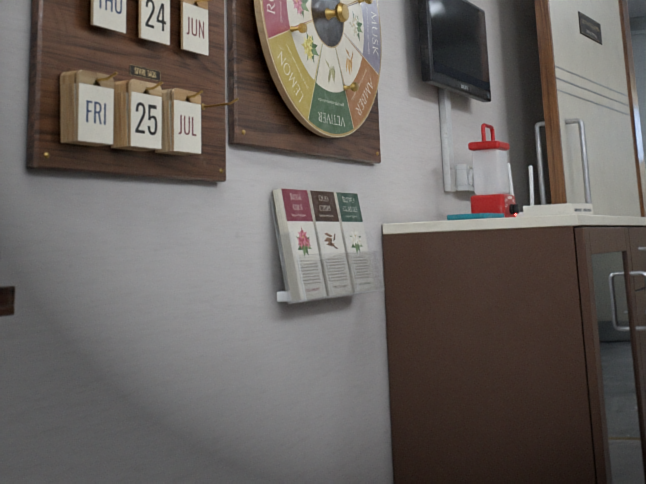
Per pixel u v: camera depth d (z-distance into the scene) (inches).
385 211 91.76
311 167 79.85
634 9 303.58
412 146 99.87
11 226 50.08
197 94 61.46
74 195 54.53
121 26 58.03
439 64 102.30
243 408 66.53
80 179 55.14
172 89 60.99
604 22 152.85
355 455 79.99
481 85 114.09
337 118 81.09
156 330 59.36
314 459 74.05
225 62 70.33
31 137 51.65
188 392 61.35
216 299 65.40
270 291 71.64
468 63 110.94
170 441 59.13
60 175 53.75
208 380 63.39
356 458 80.08
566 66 132.40
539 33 129.07
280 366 71.49
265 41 72.39
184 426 60.54
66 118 52.91
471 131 117.15
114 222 57.24
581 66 138.51
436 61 101.65
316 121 77.67
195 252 63.99
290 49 75.41
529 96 142.62
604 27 152.41
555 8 131.98
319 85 78.97
